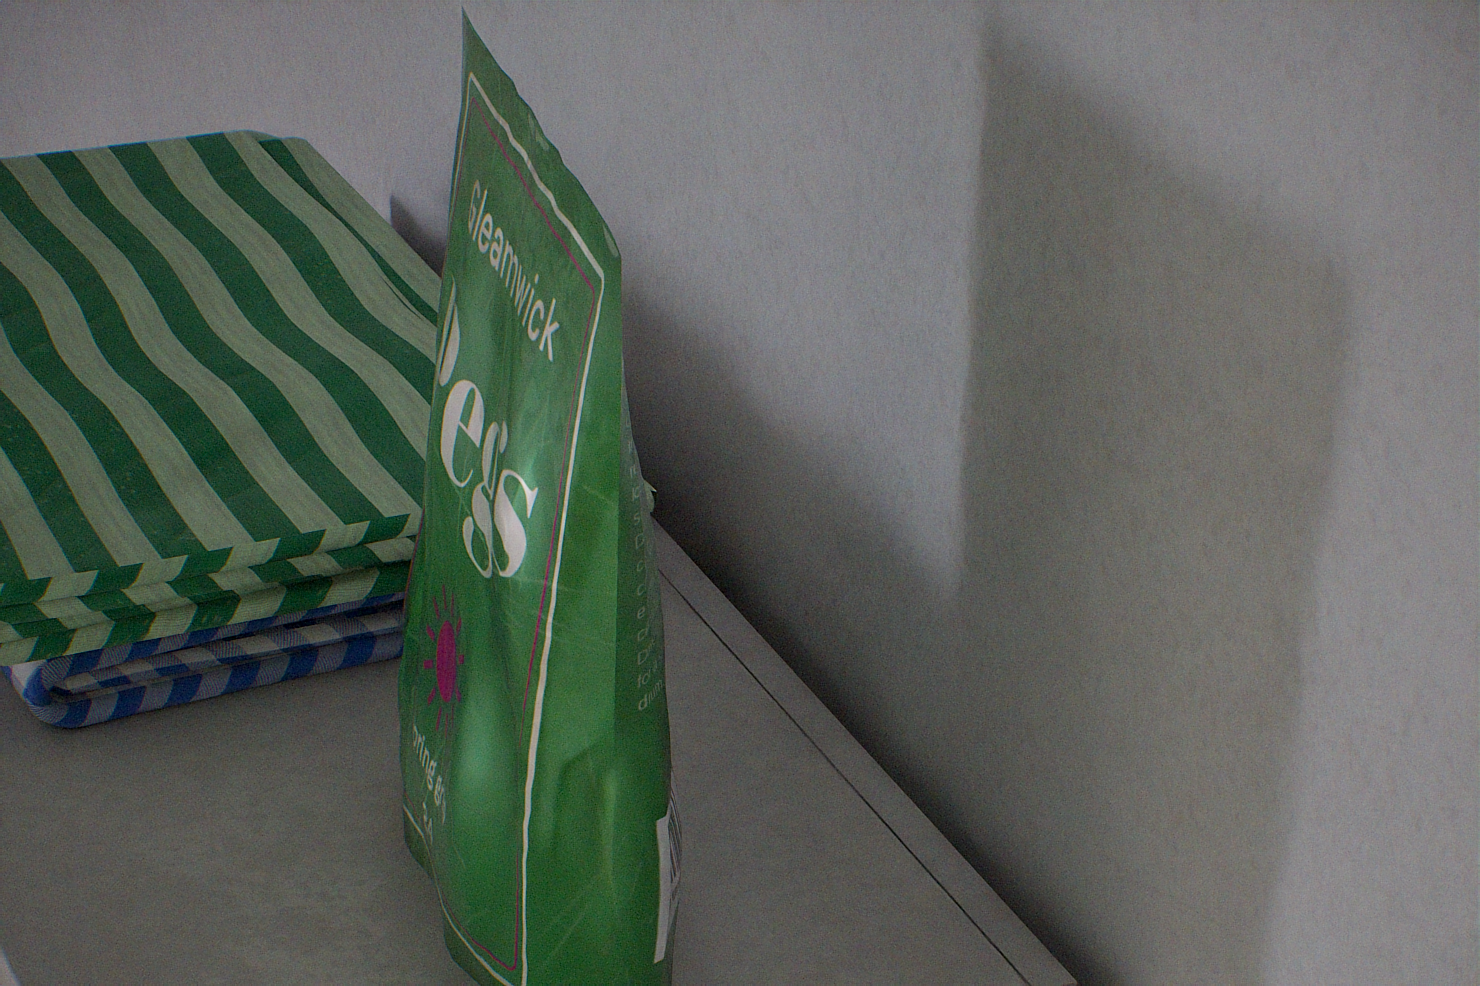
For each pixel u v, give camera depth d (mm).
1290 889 605
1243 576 599
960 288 671
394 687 745
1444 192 527
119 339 787
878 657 735
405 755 689
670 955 651
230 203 857
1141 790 645
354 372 777
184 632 720
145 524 723
